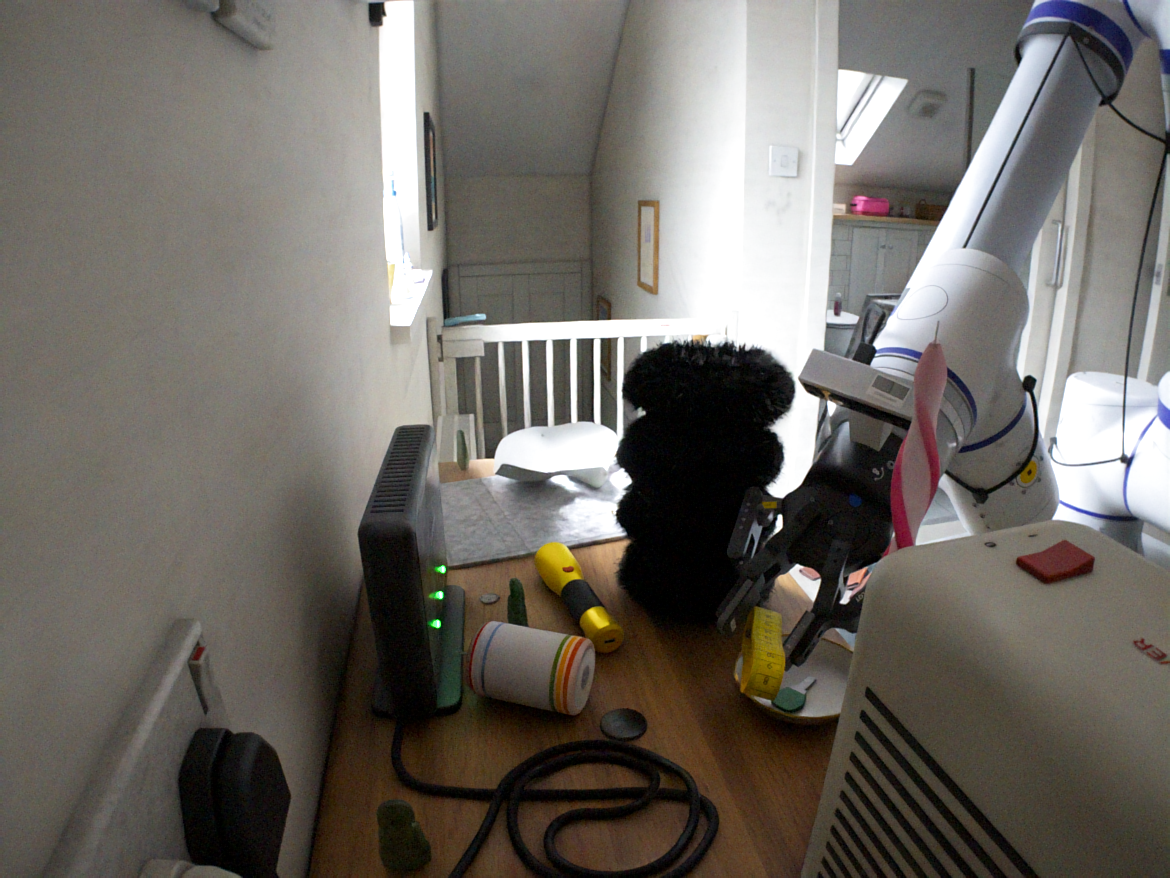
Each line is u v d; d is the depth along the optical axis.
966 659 0.202
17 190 0.145
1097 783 0.149
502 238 4.322
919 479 0.291
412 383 1.399
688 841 0.368
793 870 0.350
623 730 0.458
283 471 0.411
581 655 0.462
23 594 0.146
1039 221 0.645
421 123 1.935
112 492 0.199
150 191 0.228
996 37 3.253
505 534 0.731
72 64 0.164
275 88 0.394
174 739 0.203
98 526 0.188
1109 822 0.143
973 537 0.259
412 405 1.373
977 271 0.515
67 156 0.168
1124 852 0.137
